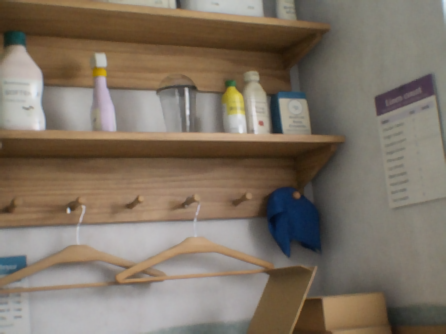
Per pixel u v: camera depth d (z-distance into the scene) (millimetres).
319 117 2185
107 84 1980
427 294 1805
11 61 1768
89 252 1842
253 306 2057
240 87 2156
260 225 2116
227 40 2091
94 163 1921
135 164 1969
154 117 2041
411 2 1851
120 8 1814
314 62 2206
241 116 1973
